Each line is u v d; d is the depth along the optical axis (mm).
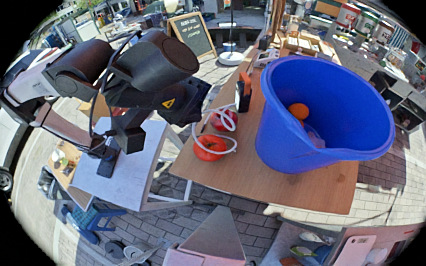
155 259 845
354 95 275
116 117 214
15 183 982
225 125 388
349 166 398
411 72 817
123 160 476
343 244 287
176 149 1403
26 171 1165
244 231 1018
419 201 809
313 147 163
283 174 400
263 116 295
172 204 688
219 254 114
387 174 1153
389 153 1289
